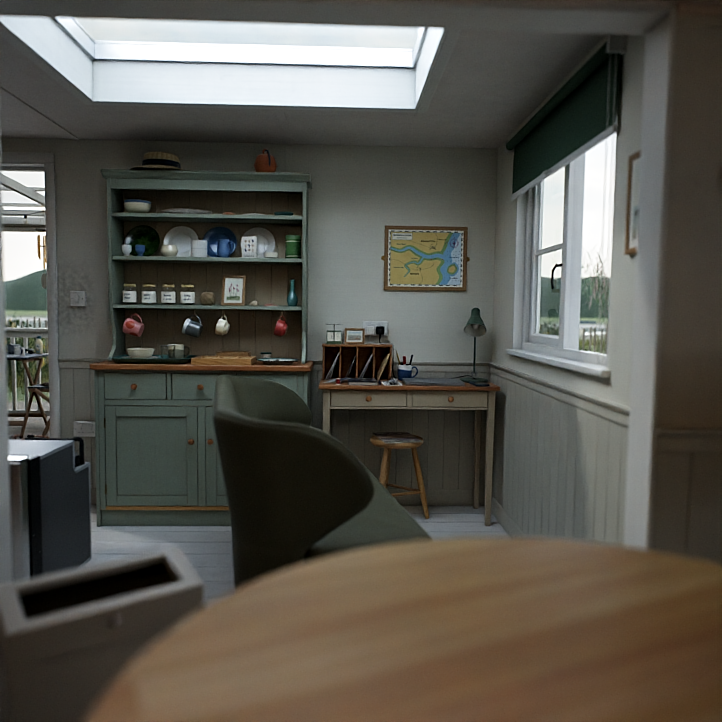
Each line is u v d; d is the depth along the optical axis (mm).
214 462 3386
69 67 2679
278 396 3146
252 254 3543
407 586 894
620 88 2077
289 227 3670
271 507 1846
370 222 3722
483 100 2888
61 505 2648
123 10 1571
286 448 1839
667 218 1591
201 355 3706
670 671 688
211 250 3630
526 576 934
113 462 3368
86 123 3325
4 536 1656
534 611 824
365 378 3575
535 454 2912
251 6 1542
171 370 3345
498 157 3696
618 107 2091
